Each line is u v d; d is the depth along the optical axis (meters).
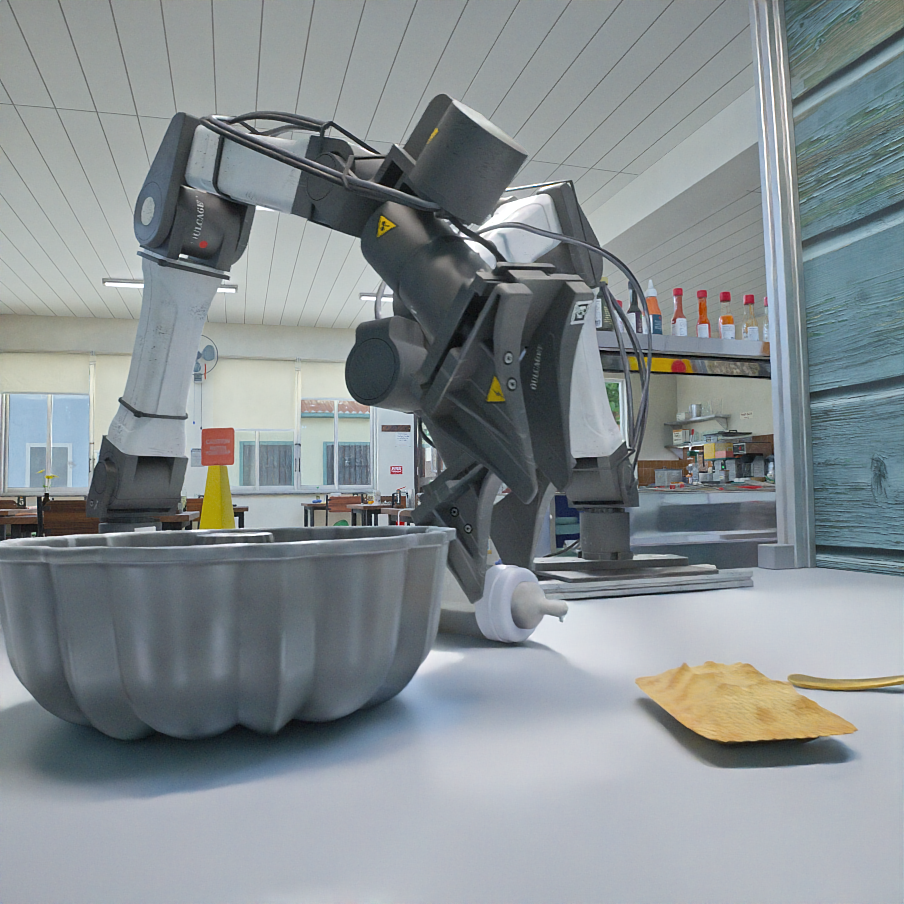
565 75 3.464
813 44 1.085
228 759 0.327
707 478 8.767
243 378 8.366
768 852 0.232
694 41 3.183
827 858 0.226
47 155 4.143
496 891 0.214
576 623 0.666
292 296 7.329
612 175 4.597
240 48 3.197
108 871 0.225
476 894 0.213
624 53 3.281
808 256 1.107
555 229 0.770
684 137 4.090
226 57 3.262
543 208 0.754
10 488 7.715
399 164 0.462
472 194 0.440
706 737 0.313
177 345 0.695
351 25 3.057
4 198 4.721
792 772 0.300
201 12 2.935
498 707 0.406
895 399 0.959
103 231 5.395
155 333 0.683
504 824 0.260
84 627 0.313
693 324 8.786
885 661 0.487
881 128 0.972
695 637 0.590
